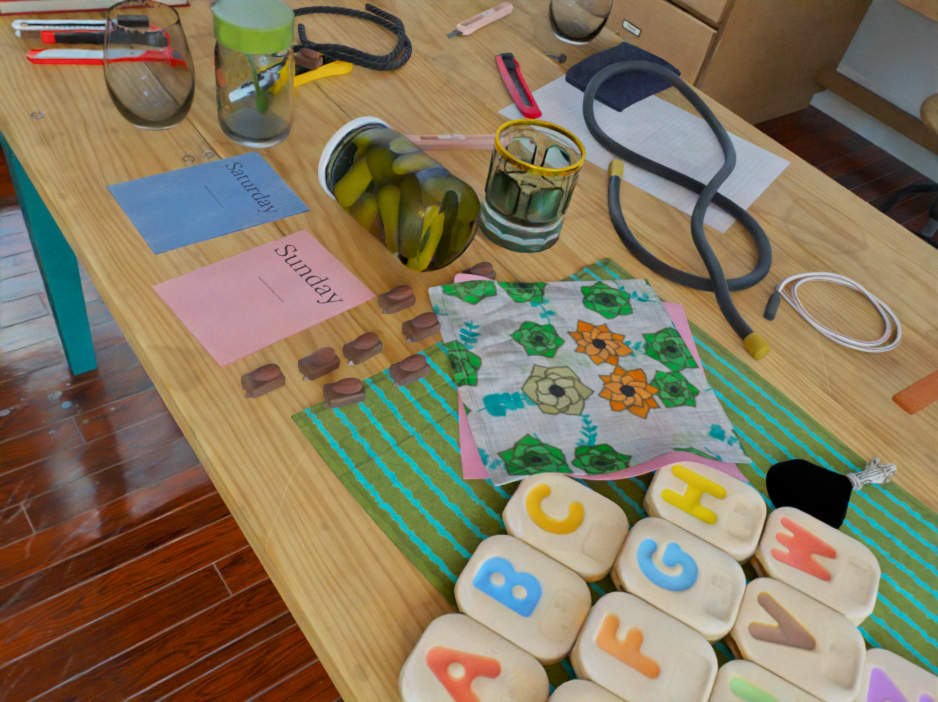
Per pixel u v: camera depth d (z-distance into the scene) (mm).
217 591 1266
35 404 1447
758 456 637
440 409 614
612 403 646
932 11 1771
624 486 593
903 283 845
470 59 1028
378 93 929
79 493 1341
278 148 819
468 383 634
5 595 1205
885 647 537
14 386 1466
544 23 1144
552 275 753
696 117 1022
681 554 537
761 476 623
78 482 1355
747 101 2529
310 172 799
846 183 2526
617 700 460
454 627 483
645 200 870
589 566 528
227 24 717
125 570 1264
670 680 475
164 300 644
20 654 1152
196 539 1320
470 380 637
